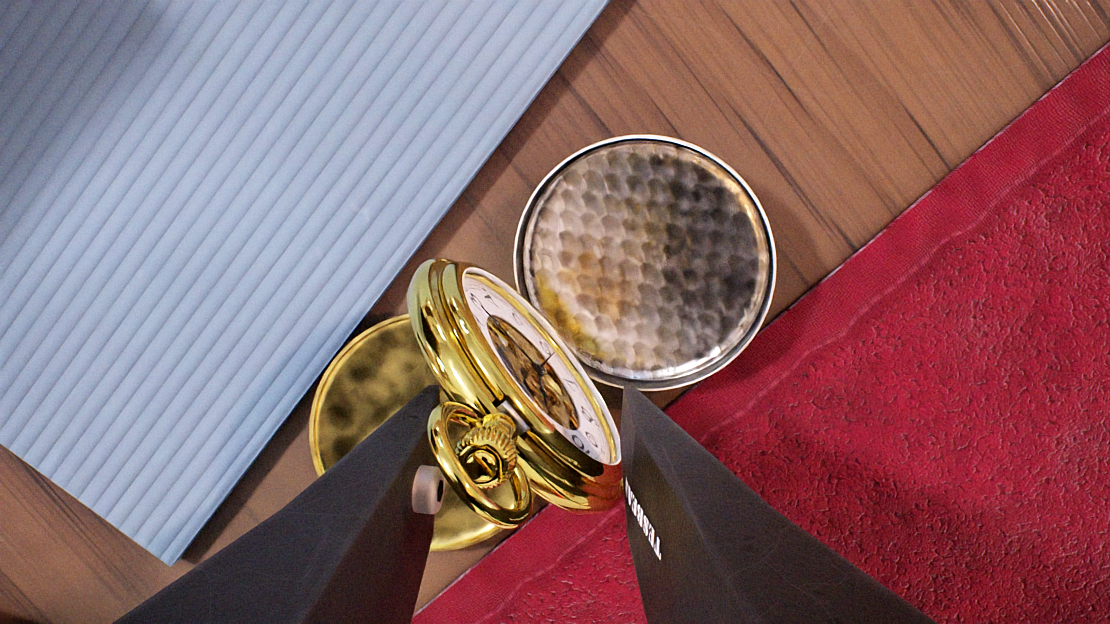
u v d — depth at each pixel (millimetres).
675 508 94
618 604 168
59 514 169
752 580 78
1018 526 165
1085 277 158
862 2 154
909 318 159
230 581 77
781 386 161
